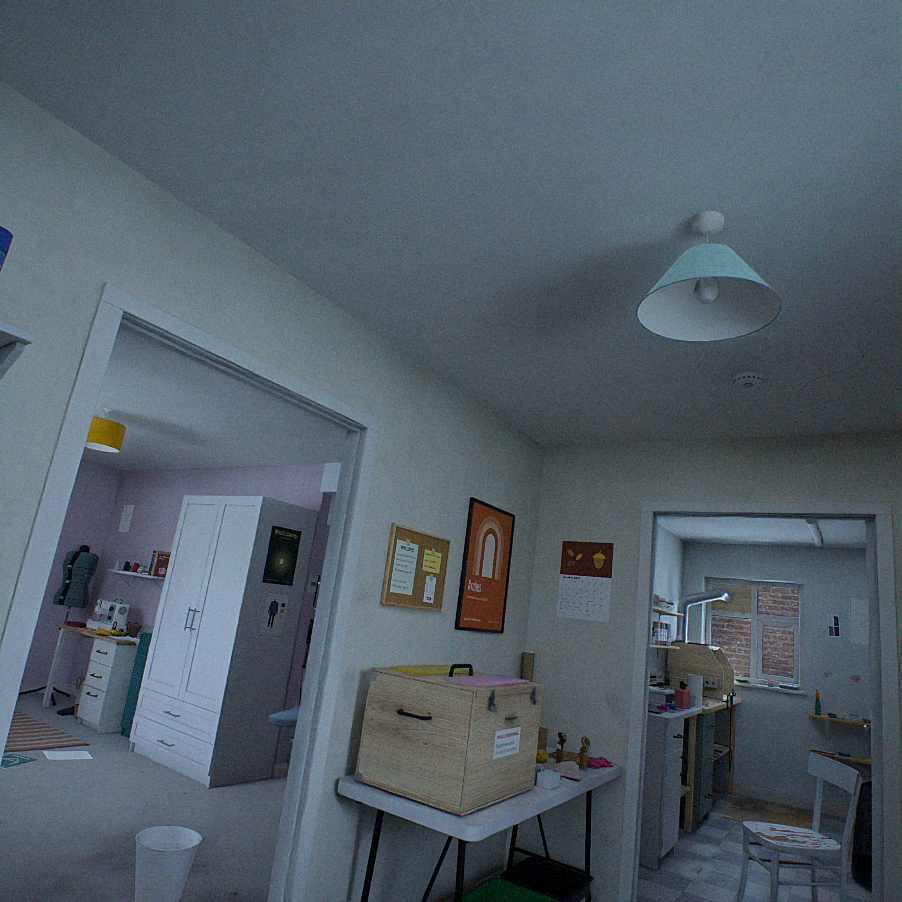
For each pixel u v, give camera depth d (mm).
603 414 3054
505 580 3244
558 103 1255
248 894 2693
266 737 4432
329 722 2144
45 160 1445
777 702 5766
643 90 1195
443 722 2023
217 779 4075
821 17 996
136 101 1389
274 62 1241
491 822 1904
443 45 1156
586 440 3513
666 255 1714
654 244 1673
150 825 3281
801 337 2052
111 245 1578
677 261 1475
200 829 3334
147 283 1660
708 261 1389
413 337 2466
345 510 2317
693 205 1499
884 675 2510
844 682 5521
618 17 1053
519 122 1319
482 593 3045
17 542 1372
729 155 1326
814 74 1102
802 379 2365
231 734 4186
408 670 2224
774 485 2970
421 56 1186
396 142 1425
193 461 5753
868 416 2630
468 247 1806
